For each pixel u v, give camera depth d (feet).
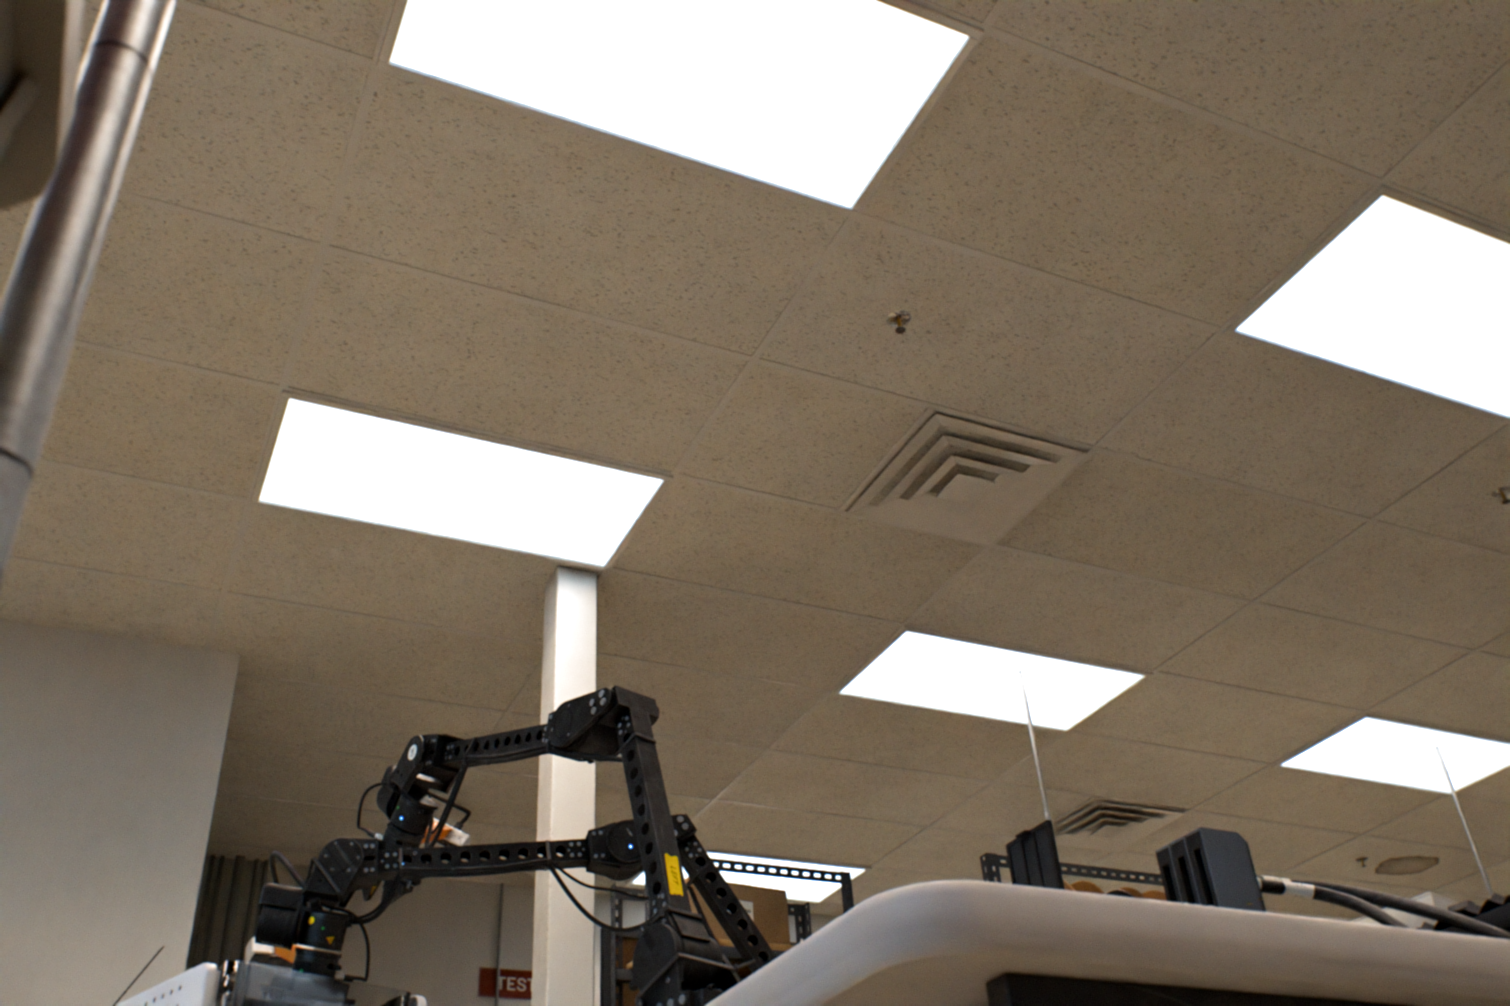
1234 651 18.584
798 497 14.958
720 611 16.912
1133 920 2.873
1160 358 13.341
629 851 6.428
